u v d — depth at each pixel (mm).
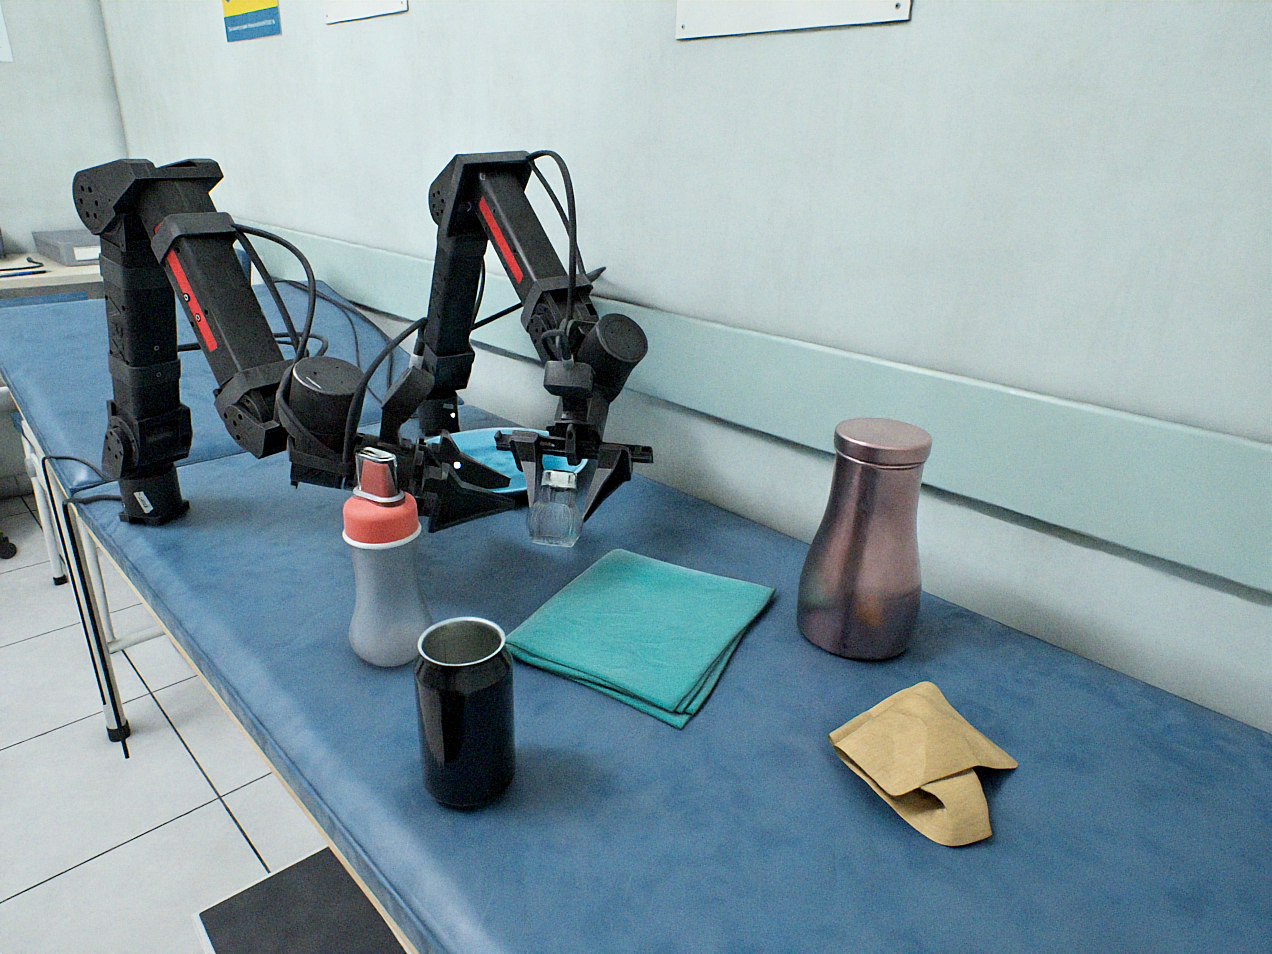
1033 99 712
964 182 770
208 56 1968
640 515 1009
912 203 811
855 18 803
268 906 1090
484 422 1321
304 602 804
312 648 733
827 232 887
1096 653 787
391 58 1409
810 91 861
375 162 1530
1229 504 667
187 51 2055
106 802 1472
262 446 744
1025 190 734
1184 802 585
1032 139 720
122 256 796
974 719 664
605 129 1087
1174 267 667
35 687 1767
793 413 960
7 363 1257
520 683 695
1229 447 658
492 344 1373
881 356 876
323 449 716
